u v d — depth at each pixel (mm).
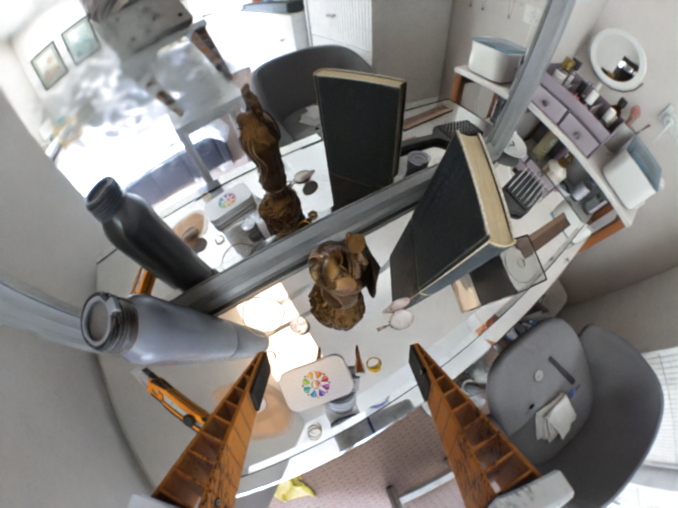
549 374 470
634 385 336
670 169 361
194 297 298
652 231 498
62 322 164
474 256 219
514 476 54
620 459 236
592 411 426
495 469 56
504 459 55
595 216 695
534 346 501
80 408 213
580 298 924
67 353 246
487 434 72
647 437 215
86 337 116
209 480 51
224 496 54
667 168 371
